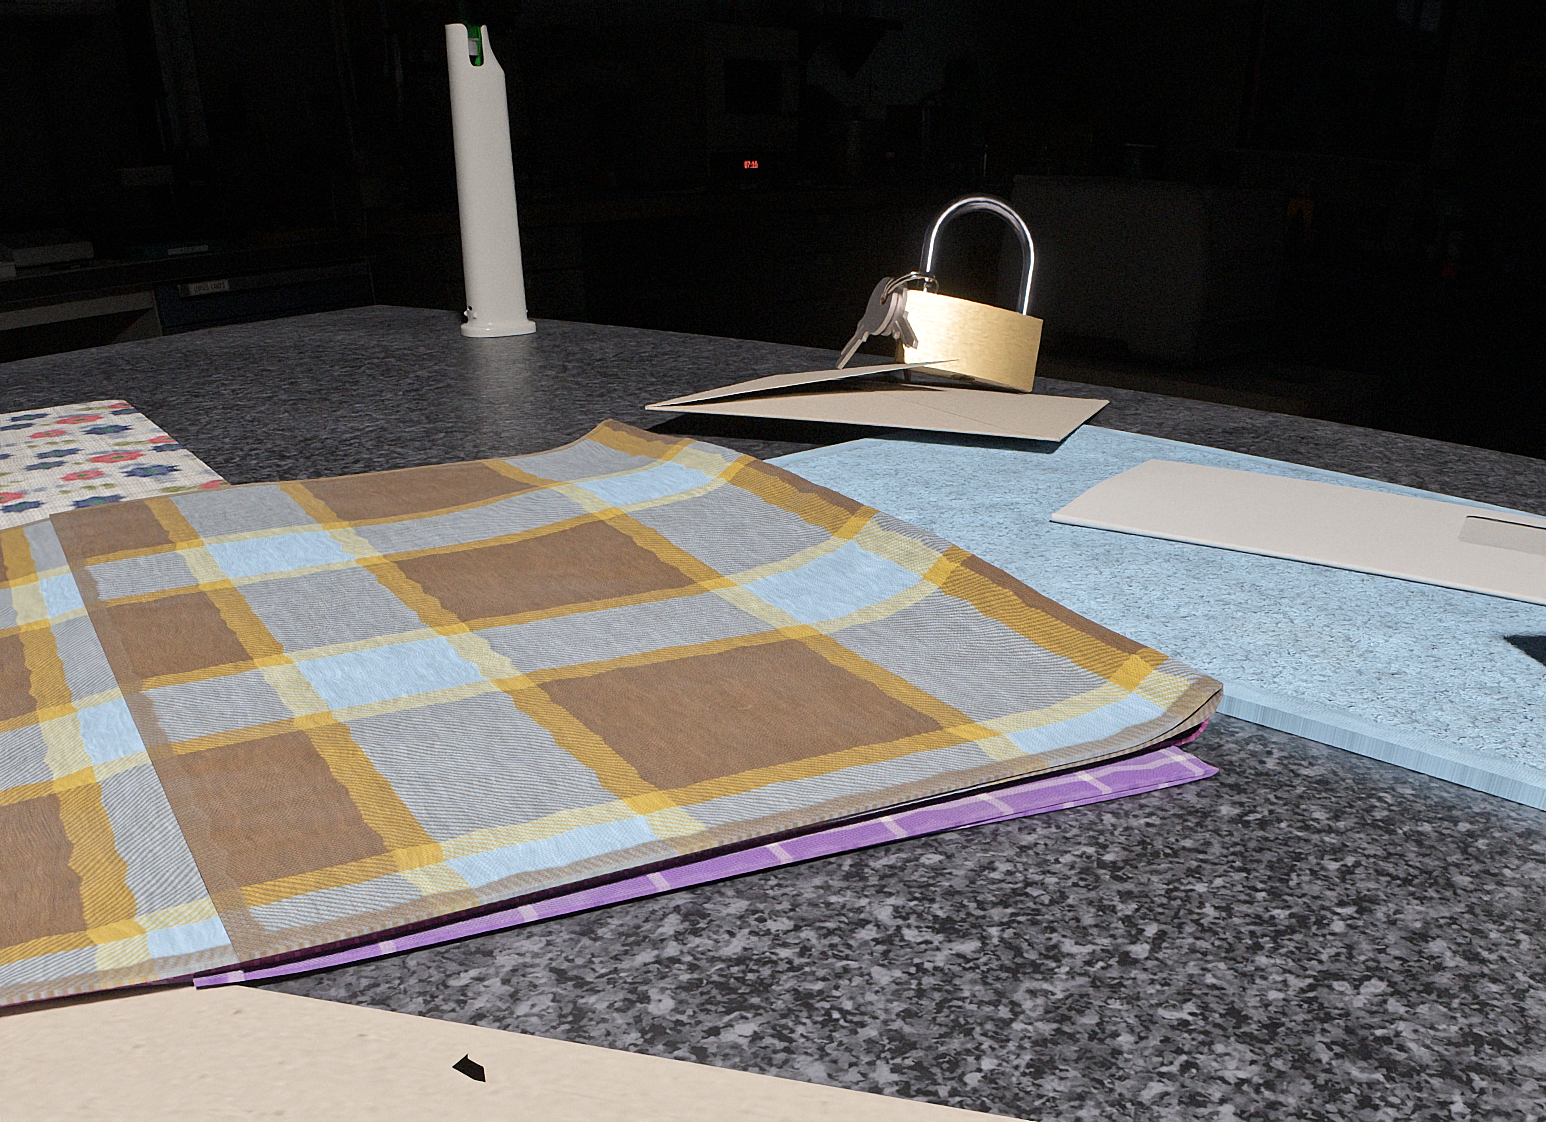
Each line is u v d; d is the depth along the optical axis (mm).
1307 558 362
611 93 3690
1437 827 240
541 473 415
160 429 508
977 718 257
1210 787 251
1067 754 244
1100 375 2059
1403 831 238
